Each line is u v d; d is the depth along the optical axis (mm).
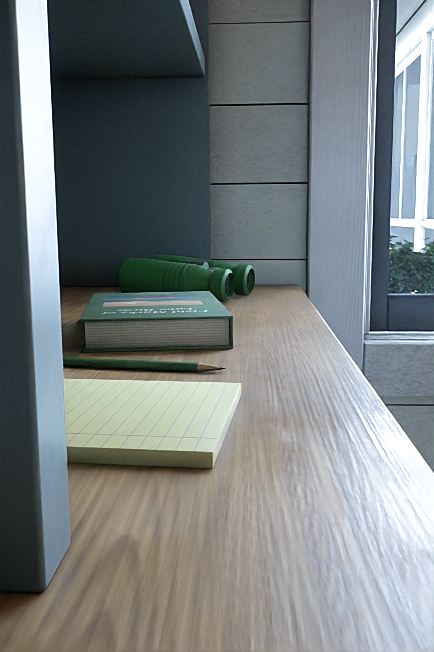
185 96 1036
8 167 184
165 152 1051
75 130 1052
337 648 178
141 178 1059
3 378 194
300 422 371
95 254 1081
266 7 1064
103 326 566
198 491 280
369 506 264
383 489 280
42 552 203
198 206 1061
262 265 1128
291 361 525
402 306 1171
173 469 304
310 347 580
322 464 309
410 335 1152
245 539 238
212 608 196
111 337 568
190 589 206
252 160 1102
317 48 1051
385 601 199
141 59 911
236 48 1076
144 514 259
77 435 327
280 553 228
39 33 199
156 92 1037
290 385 452
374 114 1108
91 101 1044
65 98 1045
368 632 184
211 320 575
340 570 217
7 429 196
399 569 217
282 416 382
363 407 399
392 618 191
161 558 225
